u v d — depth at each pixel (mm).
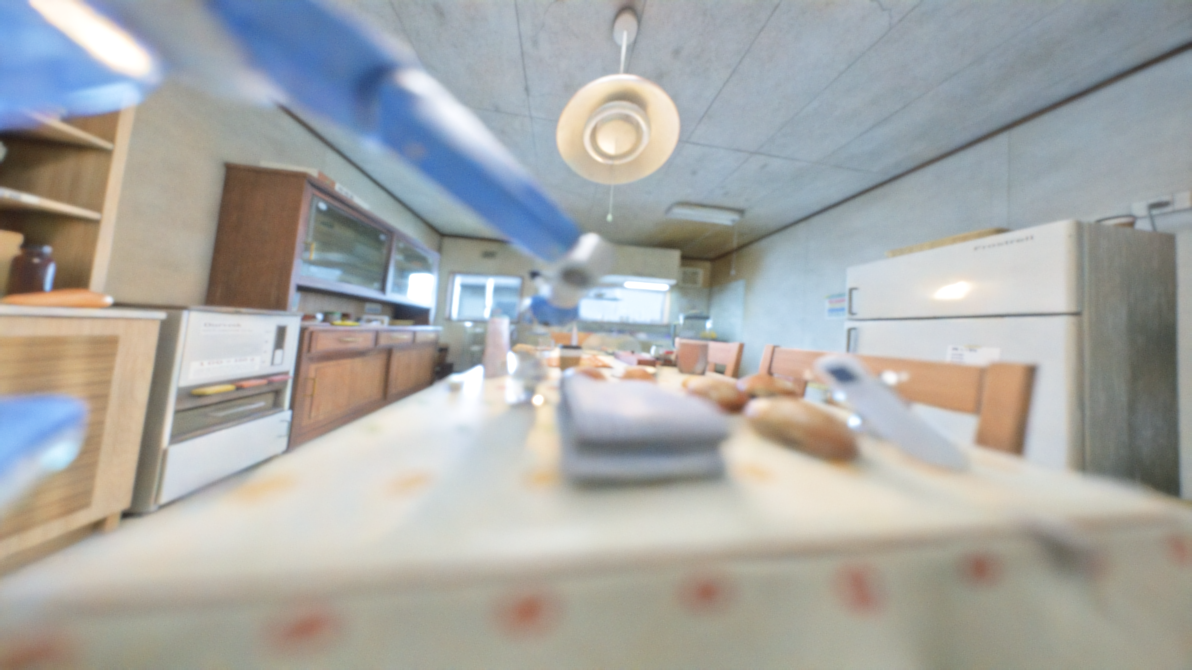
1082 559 140
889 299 1037
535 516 140
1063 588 142
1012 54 854
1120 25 766
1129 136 878
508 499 152
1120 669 126
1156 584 152
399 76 162
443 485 163
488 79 1030
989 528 150
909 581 134
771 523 143
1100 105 931
